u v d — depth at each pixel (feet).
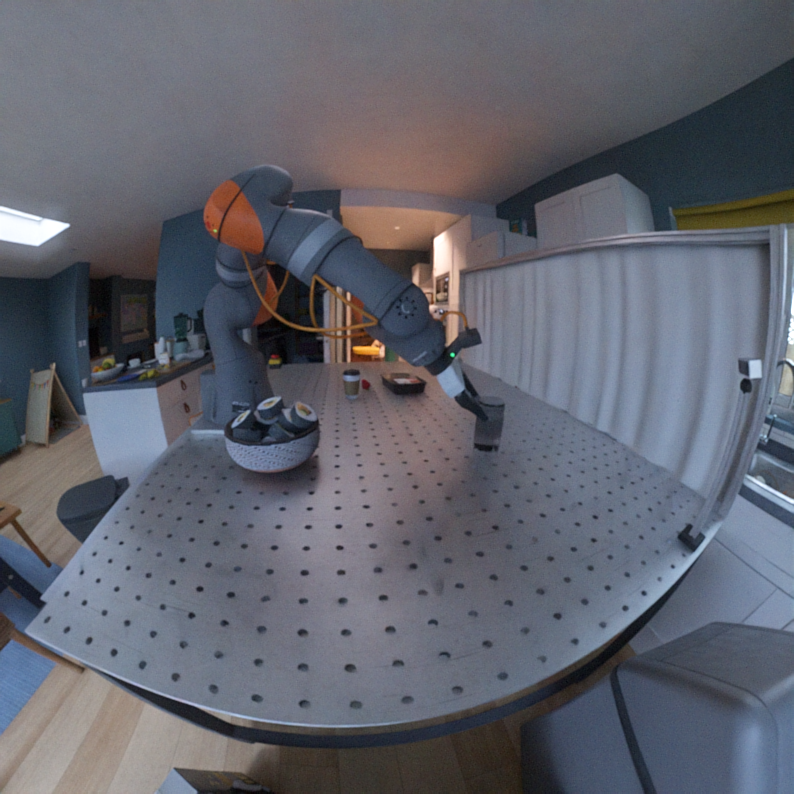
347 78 2.581
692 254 1.178
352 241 1.583
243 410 2.654
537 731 1.049
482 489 1.826
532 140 4.154
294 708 0.463
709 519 0.957
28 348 5.274
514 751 1.044
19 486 2.936
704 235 0.920
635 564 0.937
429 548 1.324
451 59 1.983
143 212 5.746
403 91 3.071
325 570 1.158
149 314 17.240
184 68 1.207
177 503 1.438
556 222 4.944
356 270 1.548
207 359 6.647
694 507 1.146
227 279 2.007
